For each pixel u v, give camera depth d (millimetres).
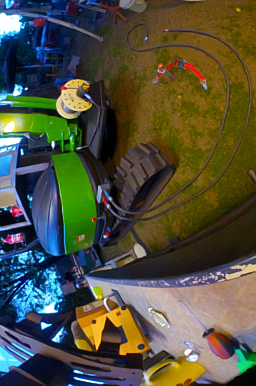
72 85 992
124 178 1179
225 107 636
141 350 117
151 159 1000
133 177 1045
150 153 1061
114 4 1061
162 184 1303
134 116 1534
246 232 80
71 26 1302
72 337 2304
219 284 75
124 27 1157
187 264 129
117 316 242
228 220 383
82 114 1553
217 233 155
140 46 1096
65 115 1311
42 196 1093
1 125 1111
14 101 1153
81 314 352
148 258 897
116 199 1399
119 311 258
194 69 736
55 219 1040
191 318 96
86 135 1548
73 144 1452
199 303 91
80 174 1211
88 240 1457
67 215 1075
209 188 877
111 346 55
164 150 1260
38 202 1135
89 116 1378
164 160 989
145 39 979
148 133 1402
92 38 1913
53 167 1251
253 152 531
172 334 122
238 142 616
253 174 288
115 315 247
